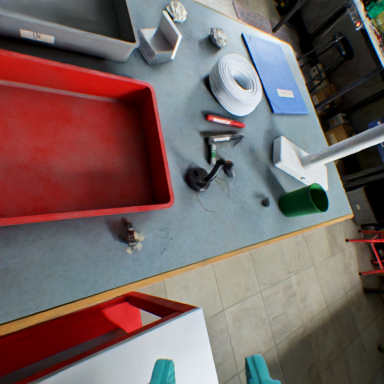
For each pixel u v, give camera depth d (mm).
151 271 416
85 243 373
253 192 620
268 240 598
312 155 708
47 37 411
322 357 1636
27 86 392
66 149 397
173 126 540
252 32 876
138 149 471
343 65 2736
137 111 496
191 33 677
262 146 701
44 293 328
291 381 1437
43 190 361
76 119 421
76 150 406
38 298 323
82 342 767
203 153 566
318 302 1783
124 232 411
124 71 512
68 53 453
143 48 537
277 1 3073
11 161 350
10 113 368
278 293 1591
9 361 666
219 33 702
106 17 526
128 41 501
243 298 1427
